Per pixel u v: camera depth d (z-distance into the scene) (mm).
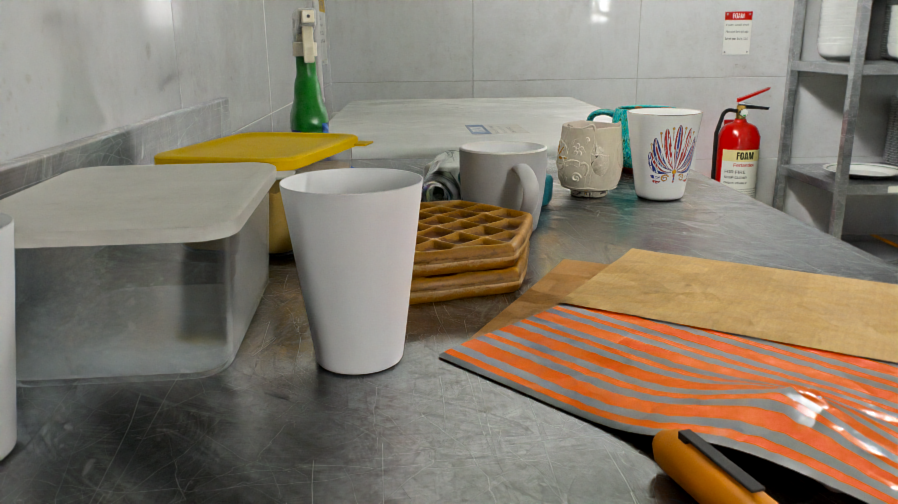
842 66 2378
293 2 1907
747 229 732
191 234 384
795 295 538
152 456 344
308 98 1021
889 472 300
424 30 2656
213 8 1156
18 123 587
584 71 2716
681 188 857
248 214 435
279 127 1677
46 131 631
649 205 840
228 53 1241
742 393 358
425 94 2716
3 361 331
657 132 827
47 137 632
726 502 279
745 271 596
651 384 401
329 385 412
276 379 420
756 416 332
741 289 552
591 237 709
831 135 2815
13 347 340
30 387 414
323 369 432
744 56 2724
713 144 2700
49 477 328
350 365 420
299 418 377
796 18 2661
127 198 457
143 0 861
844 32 2526
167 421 375
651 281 570
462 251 545
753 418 331
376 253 397
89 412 386
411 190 400
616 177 870
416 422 371
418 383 413
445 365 436
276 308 532
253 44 1431
